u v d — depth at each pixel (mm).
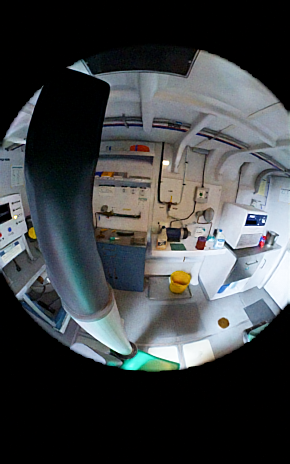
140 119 624
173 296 1296
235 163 1128
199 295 1300
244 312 837
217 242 1100
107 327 66
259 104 214
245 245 1008
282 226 1032
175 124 632
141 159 1164
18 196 426
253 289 1183
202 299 1223
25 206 1000
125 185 1232
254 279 1086
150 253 1483
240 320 740
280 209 1100
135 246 1083
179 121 608
